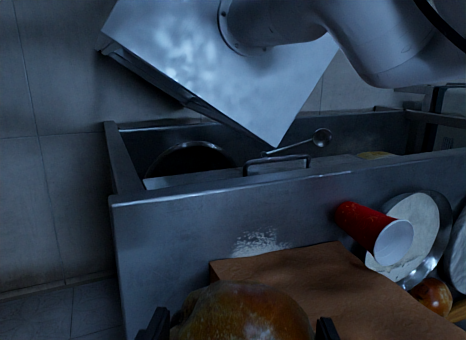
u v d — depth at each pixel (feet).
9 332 3.663
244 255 1.733
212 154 3.725
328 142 4.422
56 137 3.817
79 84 3.745
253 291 0.609
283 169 2.208
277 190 1.691
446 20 0.935
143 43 1.700
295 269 1.642
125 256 1.473
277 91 2.085
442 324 1.324
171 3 1.695
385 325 1.288
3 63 3.415
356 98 5.347
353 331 1.247
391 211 2.009
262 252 1.775
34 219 3.993
